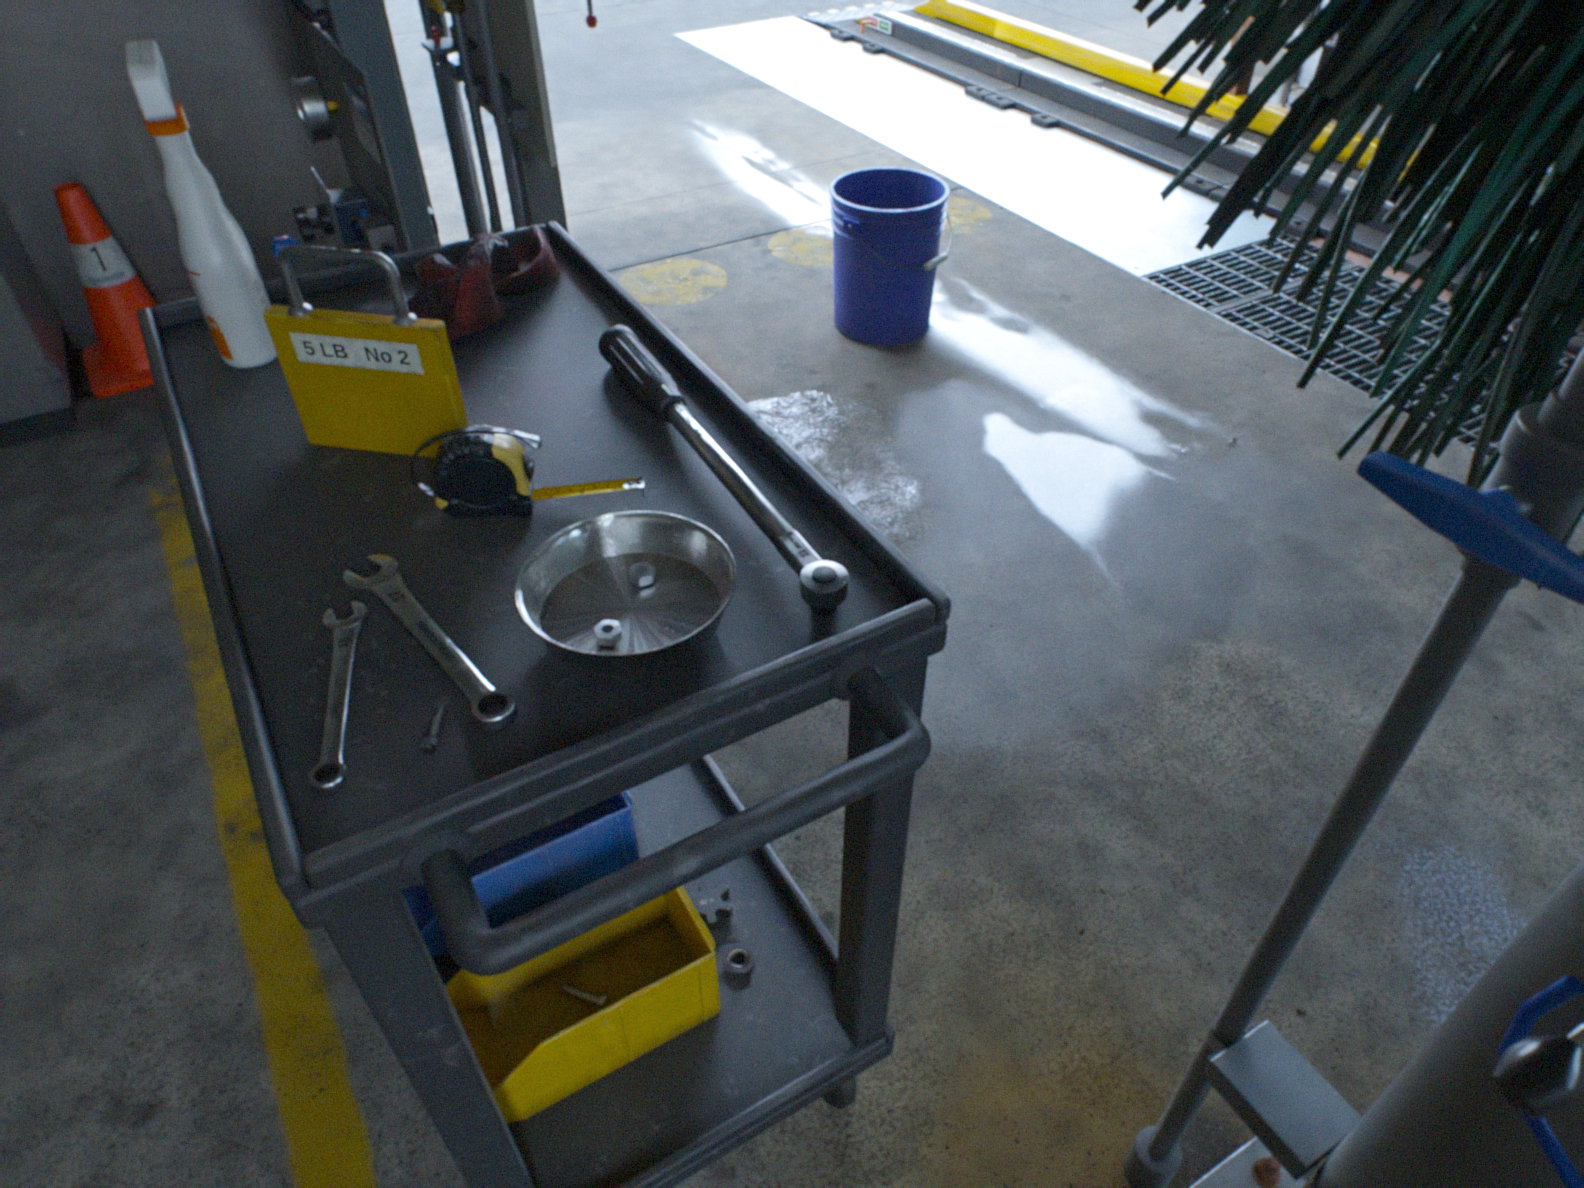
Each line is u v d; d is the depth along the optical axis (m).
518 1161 0.895
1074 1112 1.300
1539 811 1.640
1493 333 1.110
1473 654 1.902
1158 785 1.680
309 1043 1.367
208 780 1.692
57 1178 1.245
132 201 2.635
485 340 1.055
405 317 0.812
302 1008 1.403
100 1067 1.344
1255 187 1.221
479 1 1.650
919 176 2.721
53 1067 1.344
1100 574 2.072
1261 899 1.524
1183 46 1.212
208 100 2.595
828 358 2.725
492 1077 1.119
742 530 0.821
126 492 2.287
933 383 2.629
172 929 1.491
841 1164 1.255
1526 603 2.005
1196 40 1.233
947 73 4.558
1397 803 1.652
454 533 0.819
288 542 0.811
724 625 0.739
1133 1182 1.227
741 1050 1.157
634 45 5.009
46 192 2.535
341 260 0.788
